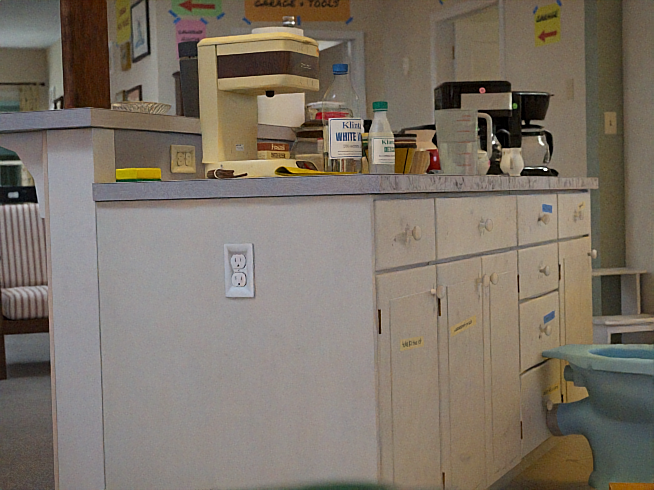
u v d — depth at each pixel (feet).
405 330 8.498
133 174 8.772
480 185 9.892
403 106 28.417
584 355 11.444
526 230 11.435
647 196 20.423
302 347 8.256
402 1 28.237
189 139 10.100
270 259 8.324
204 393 8.597
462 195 9.920
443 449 9.242
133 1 29.617
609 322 19.491
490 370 10.360
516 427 11.041
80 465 9.068
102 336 8.936
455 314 9.494
